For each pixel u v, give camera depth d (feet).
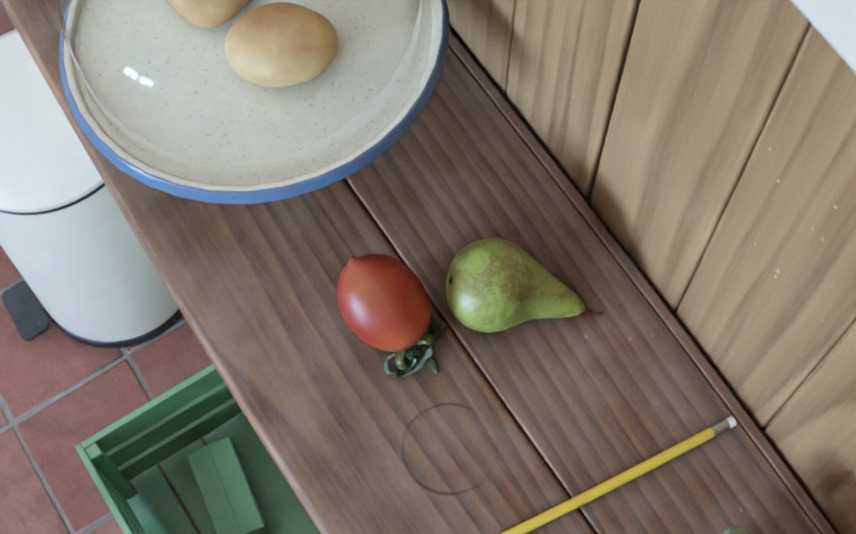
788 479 2.728
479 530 2.681
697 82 2.234
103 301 5.768
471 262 2.729
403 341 2.708
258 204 2.976
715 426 2.752
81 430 6.135
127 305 5.892
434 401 2.793
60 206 4.882
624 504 2.706
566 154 2.972
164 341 6.328
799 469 2.718
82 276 5.487
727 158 2.286
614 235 2.976
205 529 5.912
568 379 2.817
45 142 4.848
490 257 2.724
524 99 3.019
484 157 3.032
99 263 5.425
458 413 2.783
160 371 6.265
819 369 2.395
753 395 2.739
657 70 2.345
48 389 6.216
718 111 2.223
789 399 2.615
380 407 2.786
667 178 2.558
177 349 6.312
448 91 3.102
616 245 2.946
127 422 5.346
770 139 2.113
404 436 2.761
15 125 4.866
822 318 2.276
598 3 2.408
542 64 2.810
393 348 2.726
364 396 2.796
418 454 2.746
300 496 2.712
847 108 1.857
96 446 5.302
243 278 2.902
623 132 2.628
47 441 6.109
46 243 5.151
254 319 2.863
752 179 2.244
